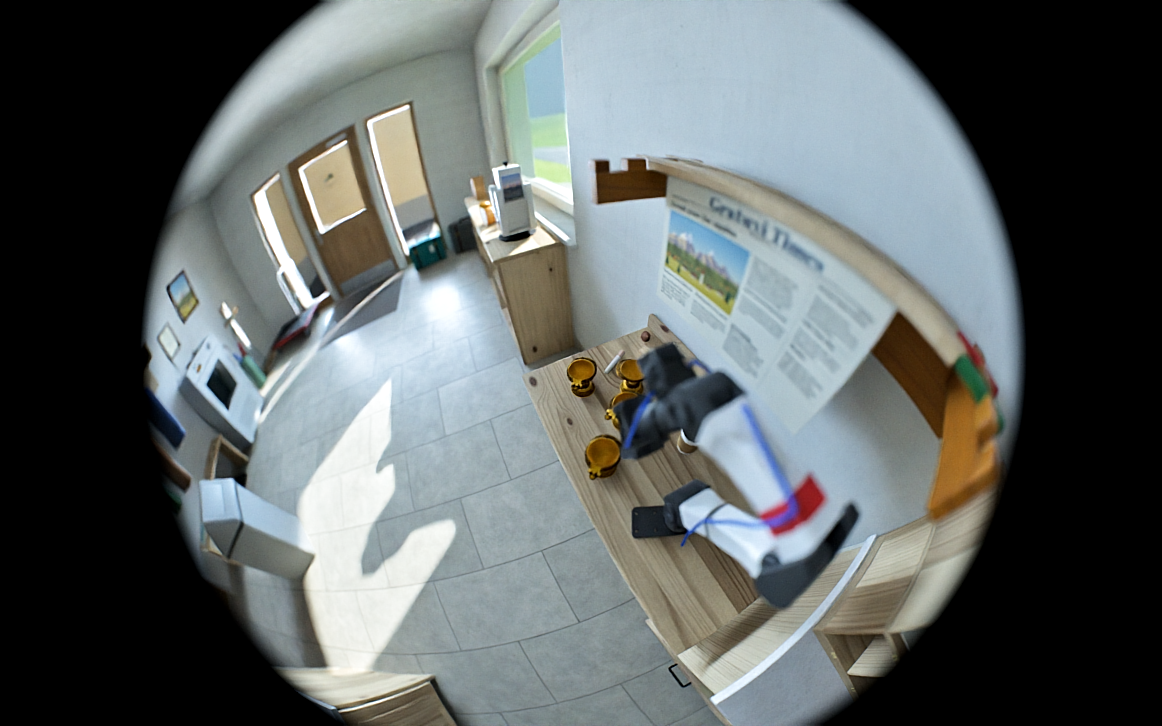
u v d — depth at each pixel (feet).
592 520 1.720
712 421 0.859
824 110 0.555
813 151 0.767
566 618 2.658
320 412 5.096
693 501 1.273
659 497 1.797
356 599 2.268
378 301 8.426
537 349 5.820
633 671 1.940
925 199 0.322
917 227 0.430
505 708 1.356
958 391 0.284
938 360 0.459
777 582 0.523
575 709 1.437
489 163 8.548
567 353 6.137
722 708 0.355
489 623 2.525
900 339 0.671
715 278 1.326
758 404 1.895
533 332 5.464
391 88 4.695
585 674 1.950
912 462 0.629
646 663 2.022
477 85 6.108
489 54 3.884
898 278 0.430
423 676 1.479
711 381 0.982
